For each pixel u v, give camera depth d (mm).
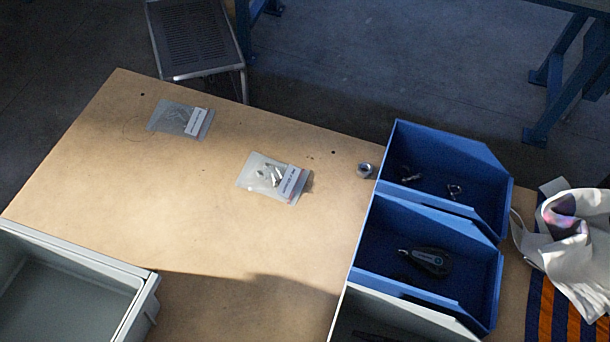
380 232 912
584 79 1861
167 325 807
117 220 909
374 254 887
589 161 2170
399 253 883
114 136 1014
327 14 2646
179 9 1906
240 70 1783
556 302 854
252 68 2402
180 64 1756
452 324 722
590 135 2253
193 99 1078
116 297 824
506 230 859
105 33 2498
